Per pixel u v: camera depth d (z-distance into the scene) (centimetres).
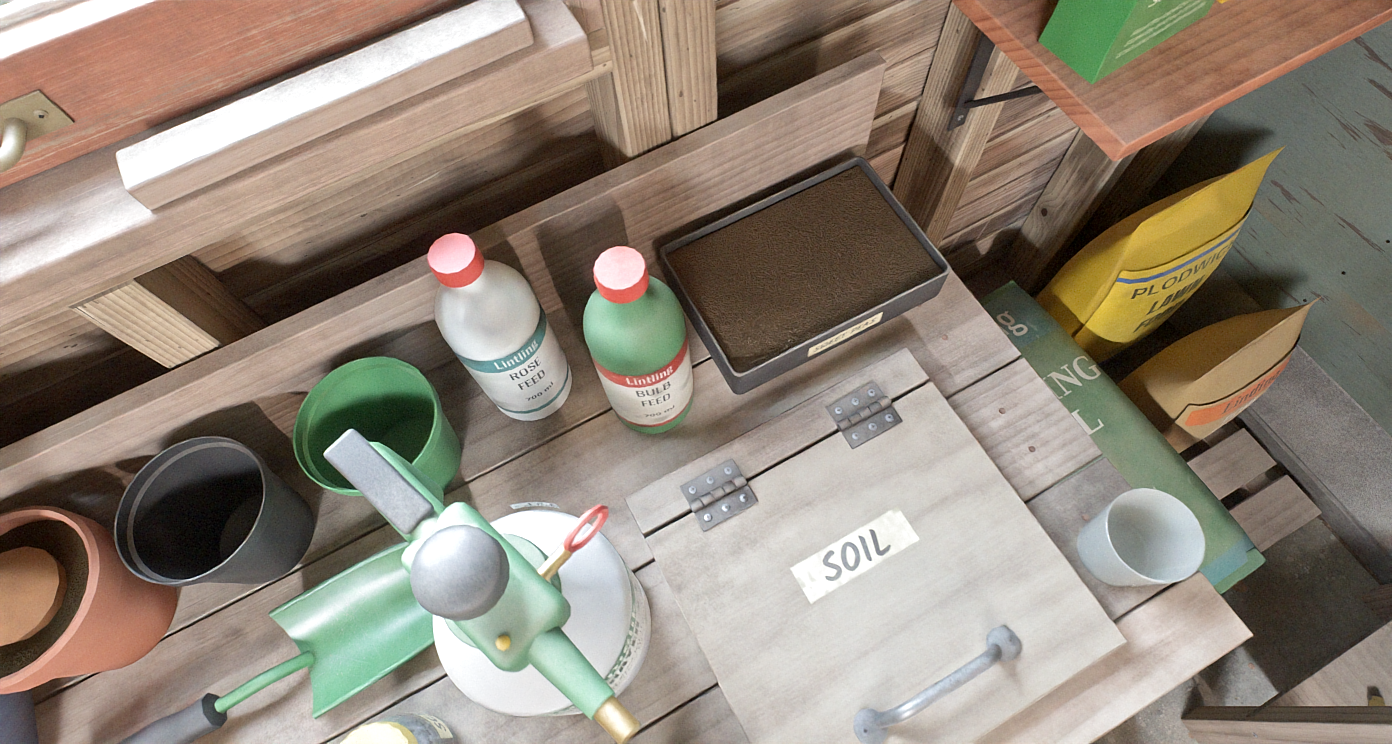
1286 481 141.2
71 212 42.0
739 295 66.7
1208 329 126.8
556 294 69.0
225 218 43.8
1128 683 55.5
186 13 40.0
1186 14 58.8
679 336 52.9
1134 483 109.1
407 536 38.3
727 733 55.5
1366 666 115.0
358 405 62.1
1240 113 121.4
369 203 65.1
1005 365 67.3
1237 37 60.1
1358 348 121.8
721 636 56.0
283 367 58.7
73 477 57.2
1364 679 114.3
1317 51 60.0
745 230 69.5
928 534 58.4
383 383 61.6
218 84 43.9
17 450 53.7
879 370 64.3
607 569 45.6
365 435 64.4
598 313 50.7
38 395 64.1
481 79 44.7
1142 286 119.0
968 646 54.9
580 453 65.1
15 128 39.5
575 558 44.3
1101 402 114.6
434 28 43.8
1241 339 118.1
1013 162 124.5
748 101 78.8
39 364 62.0
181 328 53.7
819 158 72.0
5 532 54.5
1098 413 113.8
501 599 36.3
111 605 52.6
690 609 56.9
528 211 60.2
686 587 57.6
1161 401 122.9
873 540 58.3
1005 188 131.8
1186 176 136.0
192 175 41.2
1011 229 151.2
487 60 44.7
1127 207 145.5
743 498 59.9
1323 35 59.8
